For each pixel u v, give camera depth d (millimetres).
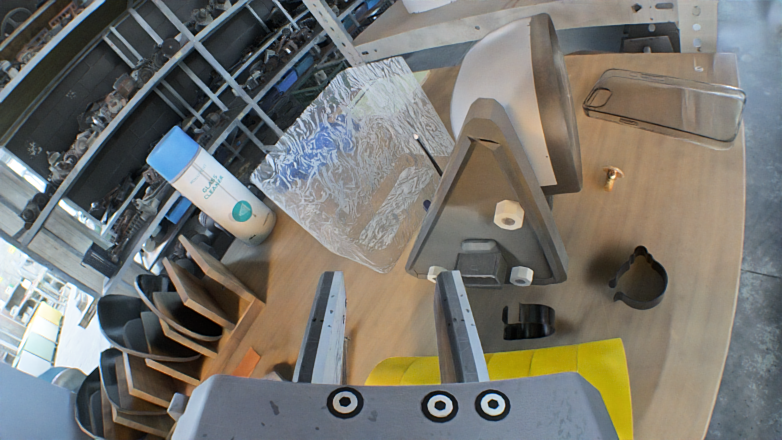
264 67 2534
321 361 94
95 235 2690
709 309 162
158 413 315
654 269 197
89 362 3116
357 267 358
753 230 792
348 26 4435
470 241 219
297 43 2410
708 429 603
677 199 214
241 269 483
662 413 146
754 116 966
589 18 334
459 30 461
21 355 3671
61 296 6140
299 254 426
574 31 699
